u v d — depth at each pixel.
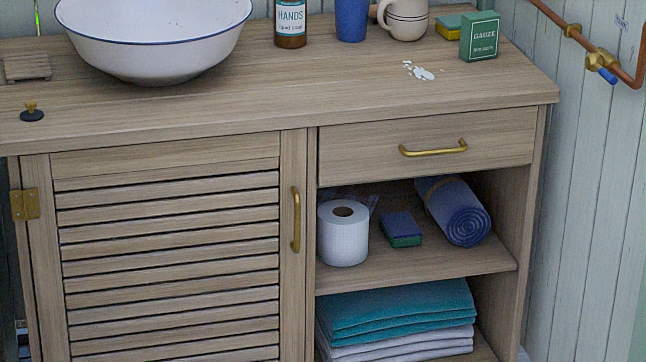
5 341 2.753
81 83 2.264
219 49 2.200
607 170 2.223
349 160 2.247
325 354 2.634
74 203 2.148
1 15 2.444
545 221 2.524
